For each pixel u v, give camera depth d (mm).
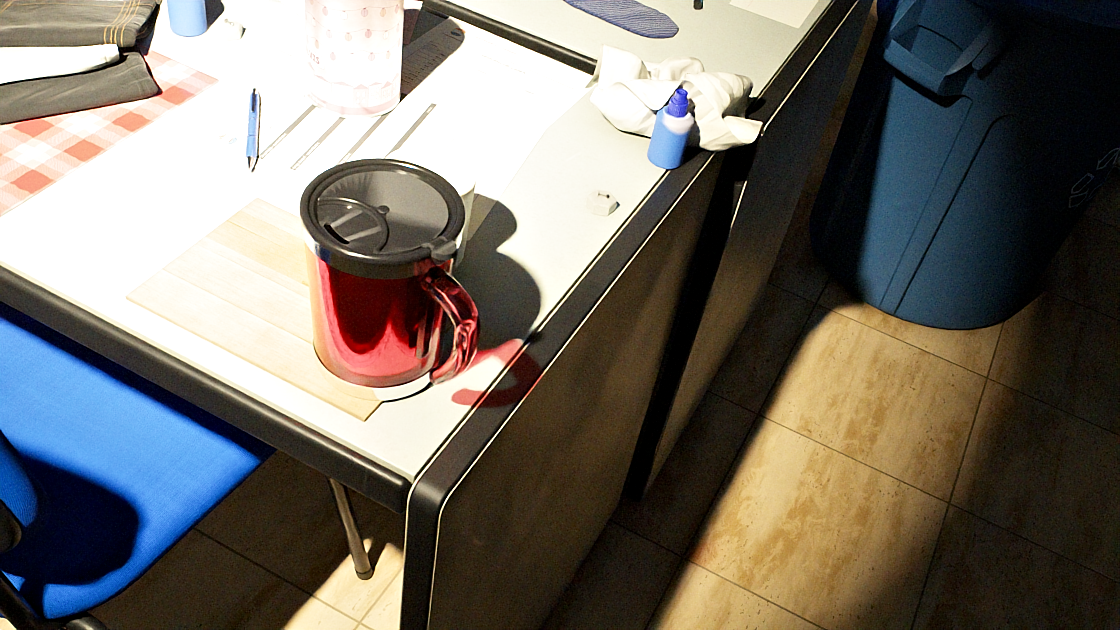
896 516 1798
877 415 1962
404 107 1139
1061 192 1902
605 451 1368
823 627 1622
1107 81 1704
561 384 974
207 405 850
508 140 1124
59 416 1111
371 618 1520
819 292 2191
